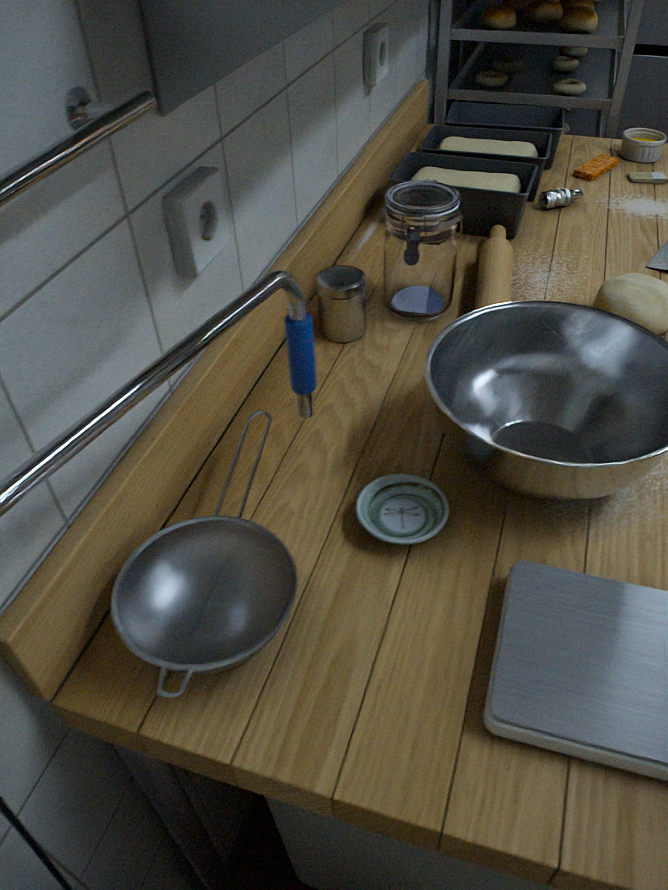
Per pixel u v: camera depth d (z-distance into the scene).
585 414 0.810
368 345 0.962
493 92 1.633
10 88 0.450
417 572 0.675
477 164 1.231
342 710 0.574
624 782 0.521
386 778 0.531
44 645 0.564
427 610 0.643
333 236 1.107
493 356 0.828
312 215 1.051
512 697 0.547
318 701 0.581
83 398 0.597
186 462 0.756
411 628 0.629
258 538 0.659
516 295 1.046
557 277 1.082
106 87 0.544
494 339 0.818
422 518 0.714
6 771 0.585
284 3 0.522
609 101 1.566
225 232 0.744
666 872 0.473
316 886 1.140
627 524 0.709
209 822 1.140
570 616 0.600
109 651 0.622
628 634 0.584
